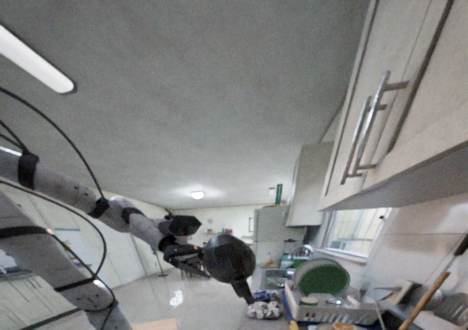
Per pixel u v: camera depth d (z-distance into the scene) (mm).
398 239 668
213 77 1127
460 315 441
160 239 404
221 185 3458
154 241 410
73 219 3015
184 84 1171
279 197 1890
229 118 1520
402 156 277
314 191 1452
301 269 901
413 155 255
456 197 474
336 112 1487
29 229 310
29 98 1245
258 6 786
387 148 315
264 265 2044
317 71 1108
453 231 474
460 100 203
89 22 824
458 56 210
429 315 521
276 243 2126
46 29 846
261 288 1182
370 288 813
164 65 1039
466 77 199
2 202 284
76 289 388
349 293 851
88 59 991
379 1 400
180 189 3648
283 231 2025
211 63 1036
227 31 878
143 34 879
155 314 2553
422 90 259
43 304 2260
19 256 321
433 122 236
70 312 2641
